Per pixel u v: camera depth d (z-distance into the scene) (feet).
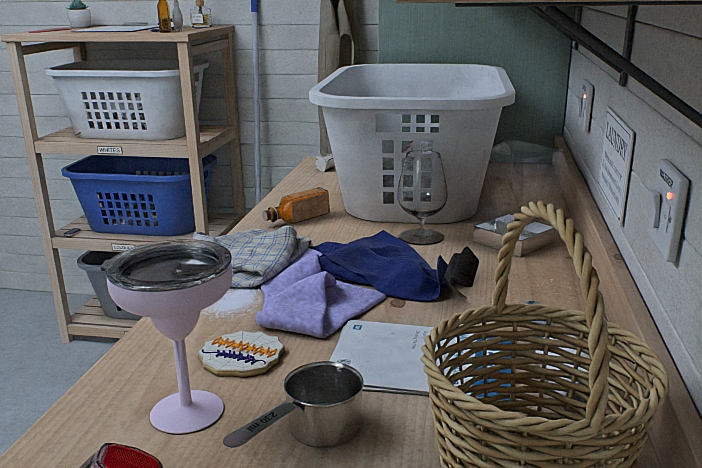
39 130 9.537
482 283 3.326
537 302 2.858
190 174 7.789
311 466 2.085
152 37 7.270
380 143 3.926
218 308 3.107
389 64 5.277
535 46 5.195
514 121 5.419
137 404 2.407
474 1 1.205
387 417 2.314
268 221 4.237
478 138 3.886
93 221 8.551
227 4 8.447
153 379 2.558
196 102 7.579
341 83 4.794
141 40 7.304
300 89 8.654
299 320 2.842
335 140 4.056
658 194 2.299
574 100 4.881
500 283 2.101
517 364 2.193
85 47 8.983
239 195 9.172
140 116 8.486
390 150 5.394
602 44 1.481
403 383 2.473
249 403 2.403
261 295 3.233
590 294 1.538
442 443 1.880
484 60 5.298
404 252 3.686
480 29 5.224
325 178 5.149
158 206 8.252
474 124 3.821
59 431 2.267
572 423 1.584
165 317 2.133
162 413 2.322
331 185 4.969
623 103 3.210
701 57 2.103
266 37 8.502
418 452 2.140
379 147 3.940
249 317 3.022
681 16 2.339
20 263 10.393
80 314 9.170
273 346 2.716
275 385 2.508
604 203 3.550
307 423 2.138
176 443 2.199
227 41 8.440
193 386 2.510
